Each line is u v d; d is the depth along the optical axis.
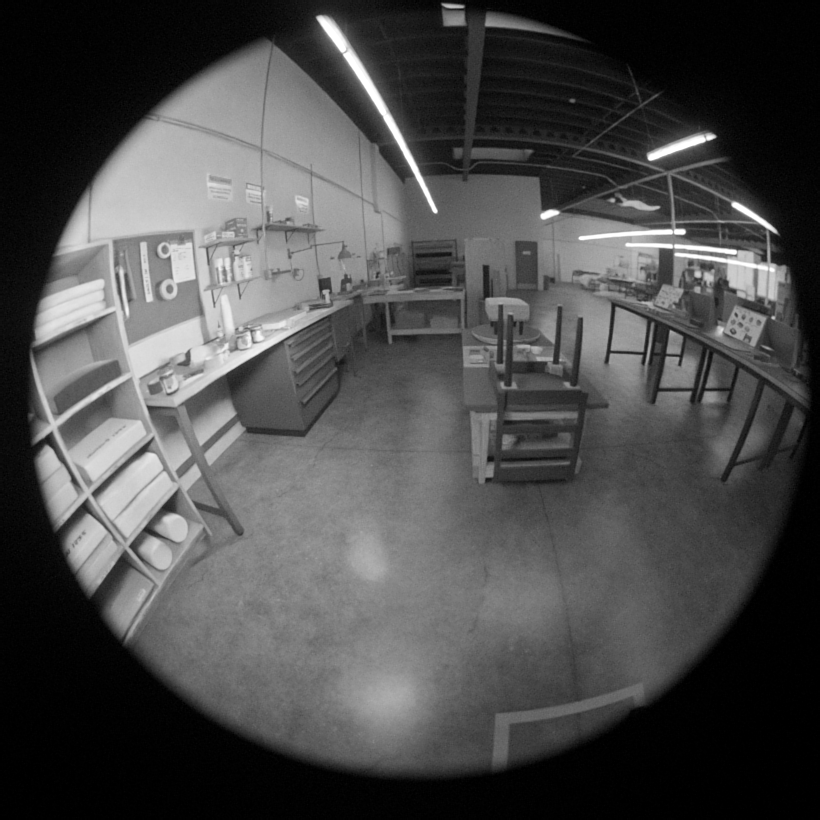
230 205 1.917
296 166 2.816
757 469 1.207
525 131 5.310
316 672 0.720
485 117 4.872
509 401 1.418
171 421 1.573
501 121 4.868
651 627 0.684
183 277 1.547
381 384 3.191
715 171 3.476
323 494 1.702
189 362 1.346
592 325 5.423
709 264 5.859
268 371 2.066
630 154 4.697
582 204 12.869
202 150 1.353
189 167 1.305
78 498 0.535
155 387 1.000
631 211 11.908
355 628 0.929
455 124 5.063
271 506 1.589
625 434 1.998
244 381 2.132
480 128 5.458
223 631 0.801
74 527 0.542
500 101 3.820
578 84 2.563
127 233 0.992
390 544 1.357
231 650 0.724
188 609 0.846
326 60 2.336
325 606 1.020
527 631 0.860
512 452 1.467
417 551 1.311
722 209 5.757
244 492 1.689
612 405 2.433
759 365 0.960
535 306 7.457
